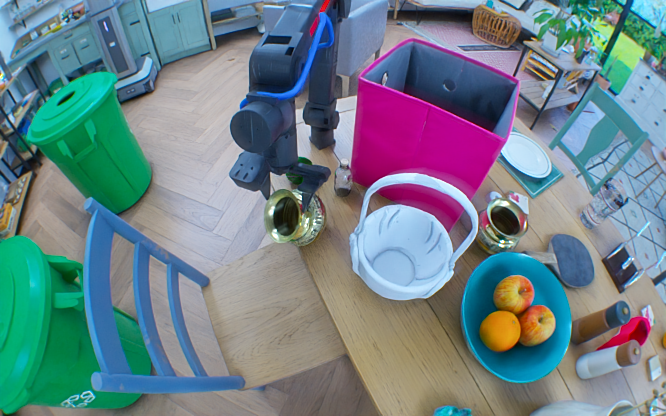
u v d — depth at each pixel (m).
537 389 0.403
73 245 1.317
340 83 2.305
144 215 1.478
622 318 0.331
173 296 0.603
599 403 0.355
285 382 1.036
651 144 2.354
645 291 0.500
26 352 0.378
